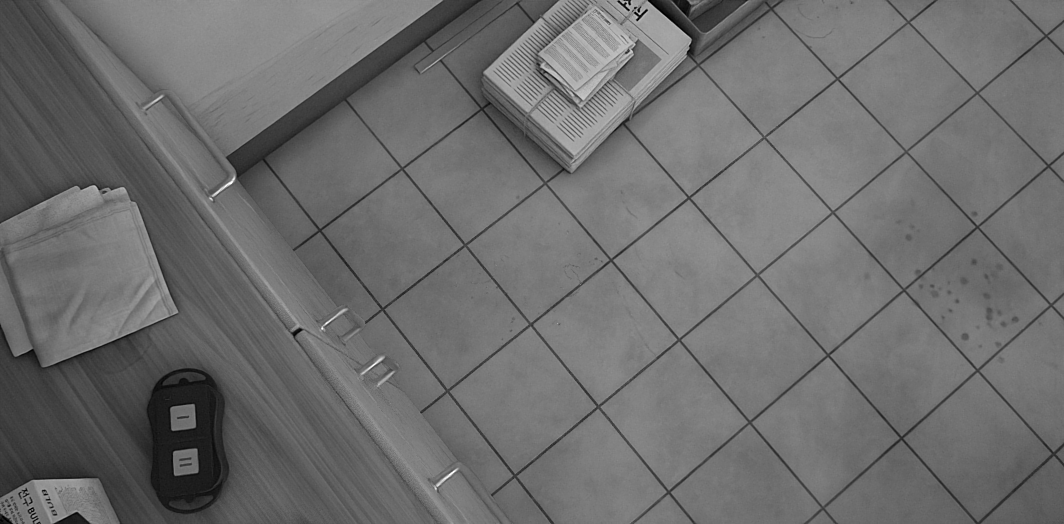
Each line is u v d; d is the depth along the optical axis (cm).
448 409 168.6
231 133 162.2
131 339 85.5
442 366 170.3
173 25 127.4
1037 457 168.2
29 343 84.3
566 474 166.4
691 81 183.0
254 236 112.3
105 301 84.8
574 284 173.9
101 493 81.5
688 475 166.7
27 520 70.9
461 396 169.1
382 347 170.9
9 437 83.5
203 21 131.2
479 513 118.2
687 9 179.3
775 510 165.6
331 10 151.5
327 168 178.1
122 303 84.9
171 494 80.6
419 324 171.9
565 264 174.7
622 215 176.9
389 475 83.2
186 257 87.2
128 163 89.1
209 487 80.8
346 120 180.3
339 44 162.3
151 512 82.2
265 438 83.7
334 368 86.5
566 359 170.9
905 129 181.4
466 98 181.6
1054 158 180.5
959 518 165.7
